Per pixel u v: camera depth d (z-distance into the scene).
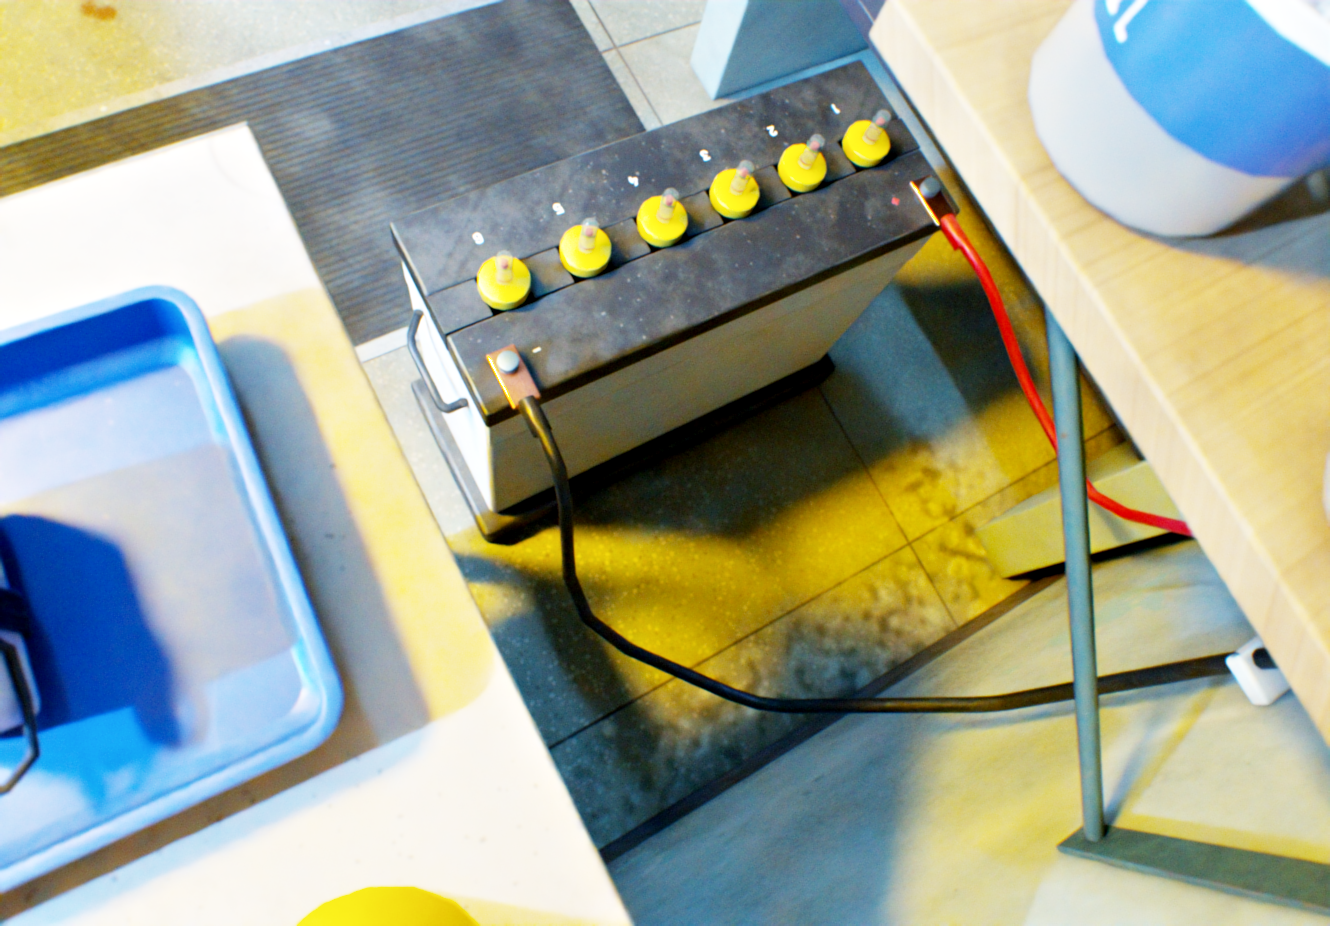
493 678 0.278
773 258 0.784
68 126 1.160
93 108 1.173
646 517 1.154
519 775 0.271
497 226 0.742
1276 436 0.228
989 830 0.501
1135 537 0.955
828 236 0.802
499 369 0.689
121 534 0.268
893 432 1.259
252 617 0.268
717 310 0.758
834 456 1.230
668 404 0.987
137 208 0.302
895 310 1.320
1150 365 0.227
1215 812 0.389
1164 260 0.238
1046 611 0.987
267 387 0.292
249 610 0.269
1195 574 0.795
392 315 1.168
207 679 0.261
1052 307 0.245
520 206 0.752
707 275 0.766
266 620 0.269
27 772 0.245
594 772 1.049
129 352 0.281
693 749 1.079
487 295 0.704
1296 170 0.206
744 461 1.203
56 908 0.239
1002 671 0.835
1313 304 0.244
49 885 0.240
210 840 0.251
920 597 1.193
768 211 0.798
